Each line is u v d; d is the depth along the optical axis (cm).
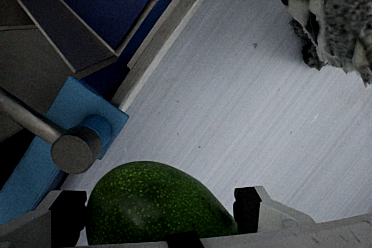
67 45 28.9
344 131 42.8
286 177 42.1
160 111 37.4
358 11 19.9
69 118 24.3
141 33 36.4
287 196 42.7
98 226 9.5
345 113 42.4
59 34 29.7
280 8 38.5
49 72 53.9
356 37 20.7
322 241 8.1
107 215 9.5
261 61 39.0
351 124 42.9
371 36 19.6
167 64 36.8
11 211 24.9
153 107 37.2
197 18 36.7
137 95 36.6
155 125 37.6
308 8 23.9
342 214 45.2
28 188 24.9
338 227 8.9
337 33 21.4
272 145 41.0
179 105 37.8
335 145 42.9
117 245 7.1
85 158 19.7
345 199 44.8
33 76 48.7
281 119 40.7
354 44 21.2
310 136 41.9
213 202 12.3
